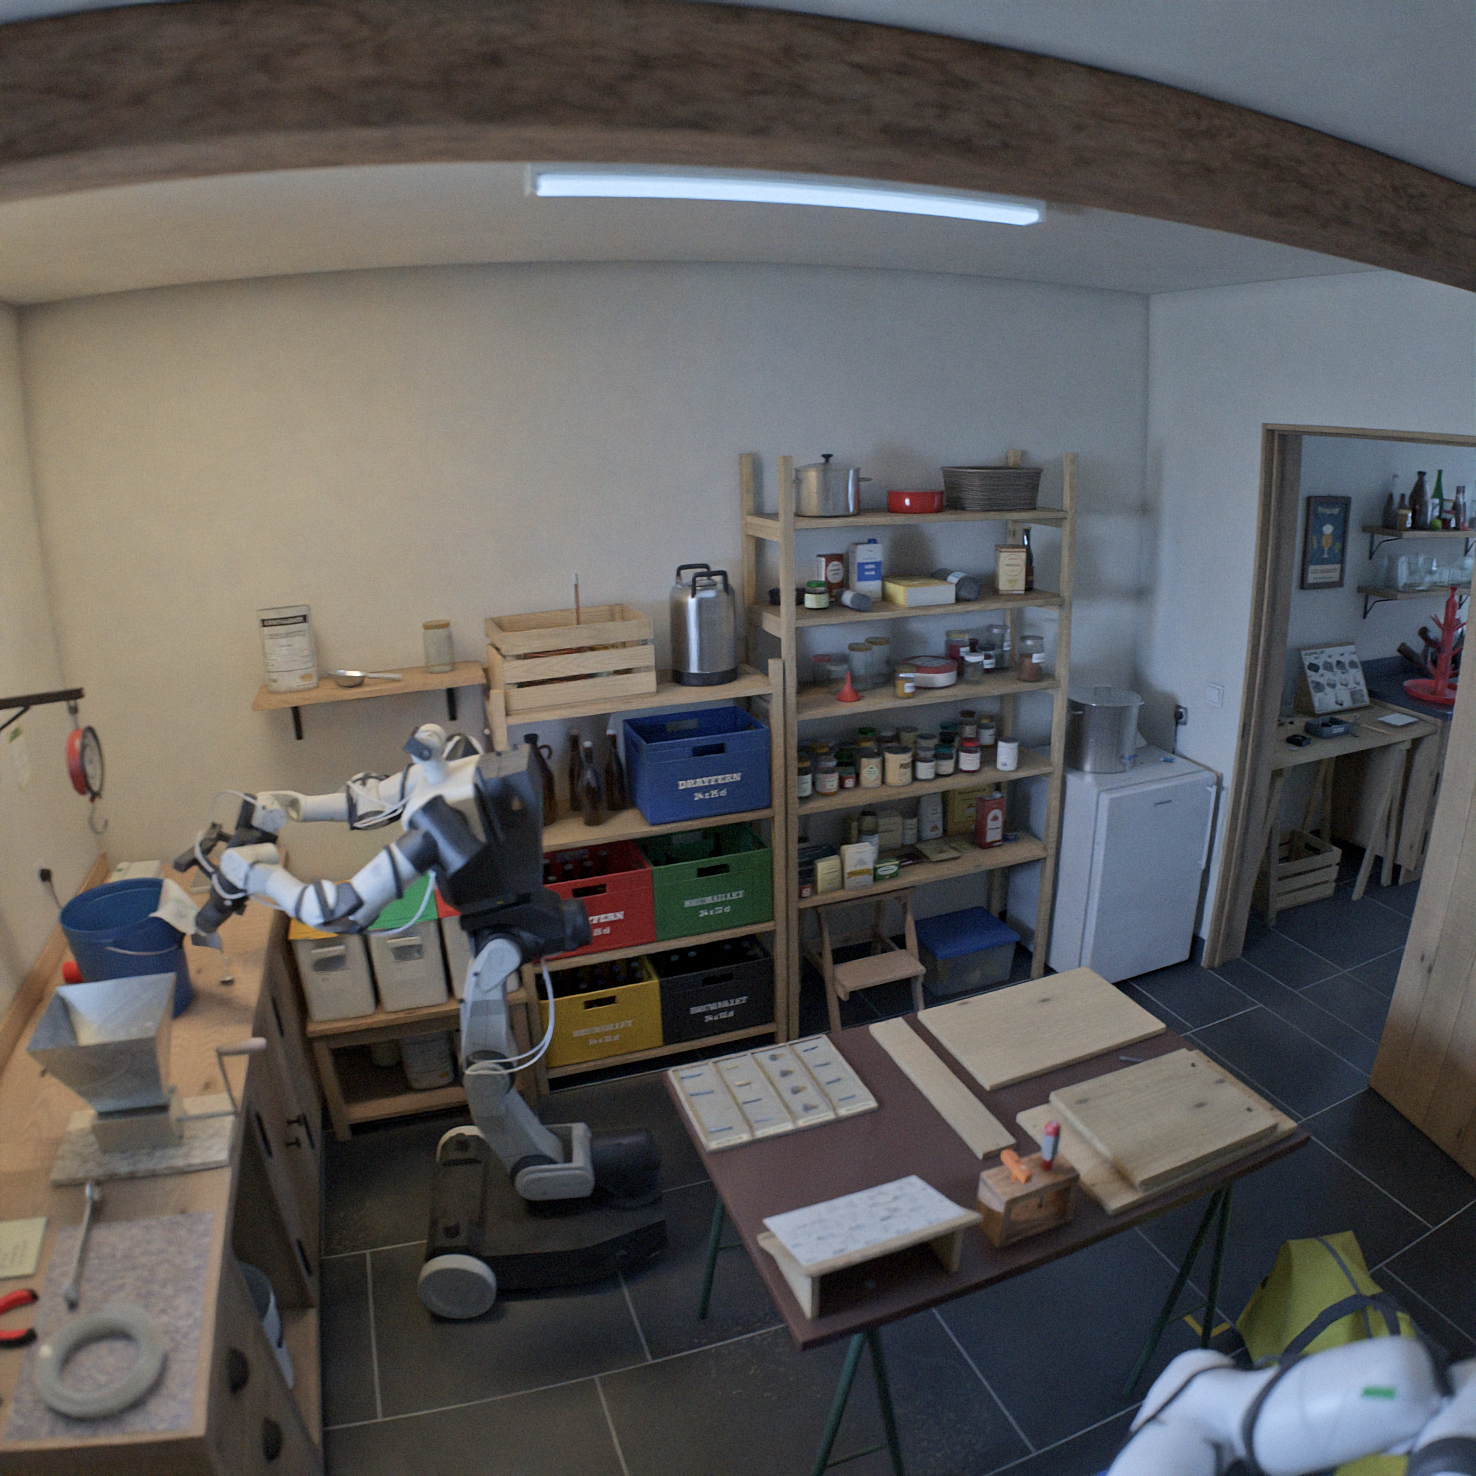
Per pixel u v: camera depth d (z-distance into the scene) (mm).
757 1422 2020
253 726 2981
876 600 3363
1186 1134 1764
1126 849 3526
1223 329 3289
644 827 3131
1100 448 3725
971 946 3737
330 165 1103
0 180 898
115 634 2760
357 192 1856
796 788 3242
